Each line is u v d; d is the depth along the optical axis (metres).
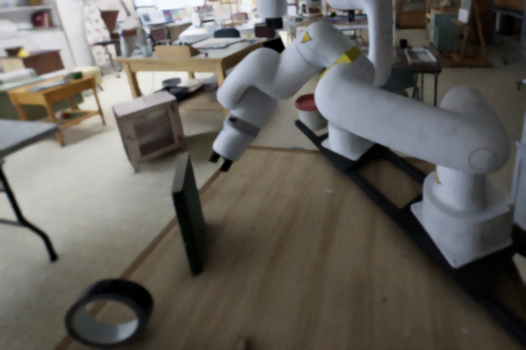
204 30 4.657
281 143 2.294
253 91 0.534
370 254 0.470
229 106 0.520
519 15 4.001
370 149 0.729
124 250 1.397
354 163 0.675
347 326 0.372
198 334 0.373
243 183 0.664
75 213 1.662
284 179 0.670
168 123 2.219
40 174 2.066
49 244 1.337
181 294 0.424
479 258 0.426
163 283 0.442
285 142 2.306
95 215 1.637
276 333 0.369
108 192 1.828
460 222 0.418
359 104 0.342
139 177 1.963
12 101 2.460
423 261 0.453
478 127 0.313
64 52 4.309
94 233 1.510
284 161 0.741
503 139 0.314
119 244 1.433
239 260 0.473
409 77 1.791
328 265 0.456
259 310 0.397
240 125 0.513
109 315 0.402
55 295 1.200
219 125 2.675
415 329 0.365
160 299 0.419
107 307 0.412
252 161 0.749
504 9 4.626
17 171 2.121
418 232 0.478
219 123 2.716
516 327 0.345
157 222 1.559
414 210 0.519
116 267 1.310
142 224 1.552
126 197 1.772
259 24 4.517
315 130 2.473
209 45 2.764
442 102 0.430
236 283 0.436
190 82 3.069
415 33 6.971
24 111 2.540
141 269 0.467
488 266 0.415
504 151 0.310
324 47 0.445
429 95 3.092
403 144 0.334
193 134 2.530
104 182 1.932
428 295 0.403
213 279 0.444
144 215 1.615
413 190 0.610
